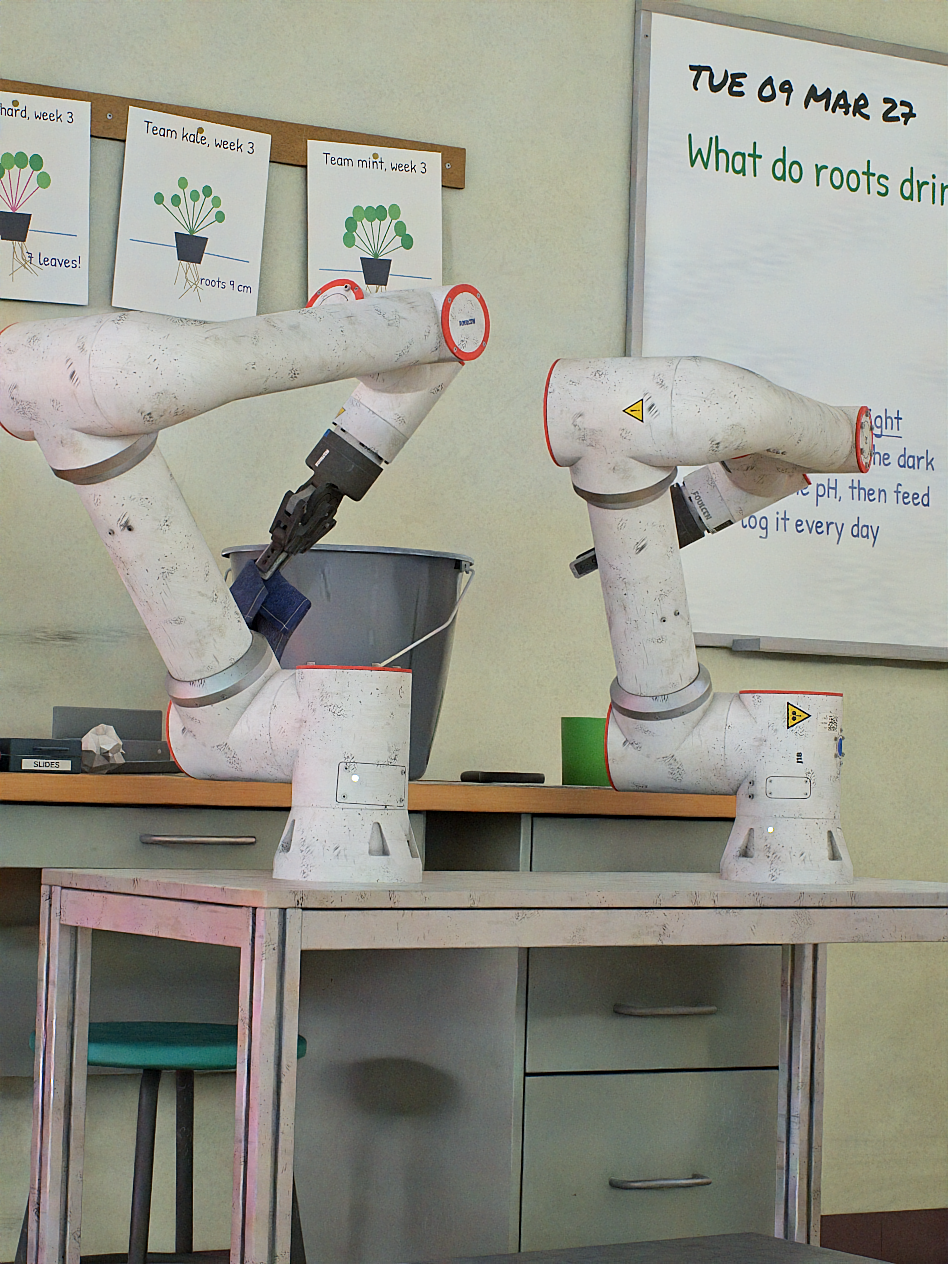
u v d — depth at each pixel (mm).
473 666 4250
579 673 4338
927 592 4642
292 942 2608
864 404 4591
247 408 4083
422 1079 3641
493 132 4290
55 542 3938
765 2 4536
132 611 3990
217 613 2890
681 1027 3560
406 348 2926
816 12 4583
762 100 4510
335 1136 3844
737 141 4485
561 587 4326
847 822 4571
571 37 4360
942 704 4669
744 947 3609
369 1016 3776
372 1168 3747
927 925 3076
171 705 2983
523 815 3459
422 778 4203
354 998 3816
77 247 3950
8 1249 3879
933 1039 4642
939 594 4654
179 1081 3583
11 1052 3779
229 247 4061
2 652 3897
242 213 4072
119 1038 3364
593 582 4354
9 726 3899
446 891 2709
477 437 4263
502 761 4269
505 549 4281
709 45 4465
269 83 4113
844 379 4573
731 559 4459
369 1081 3766
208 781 3229
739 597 4465
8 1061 3776
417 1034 3658
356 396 3132
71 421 2740
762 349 4498
